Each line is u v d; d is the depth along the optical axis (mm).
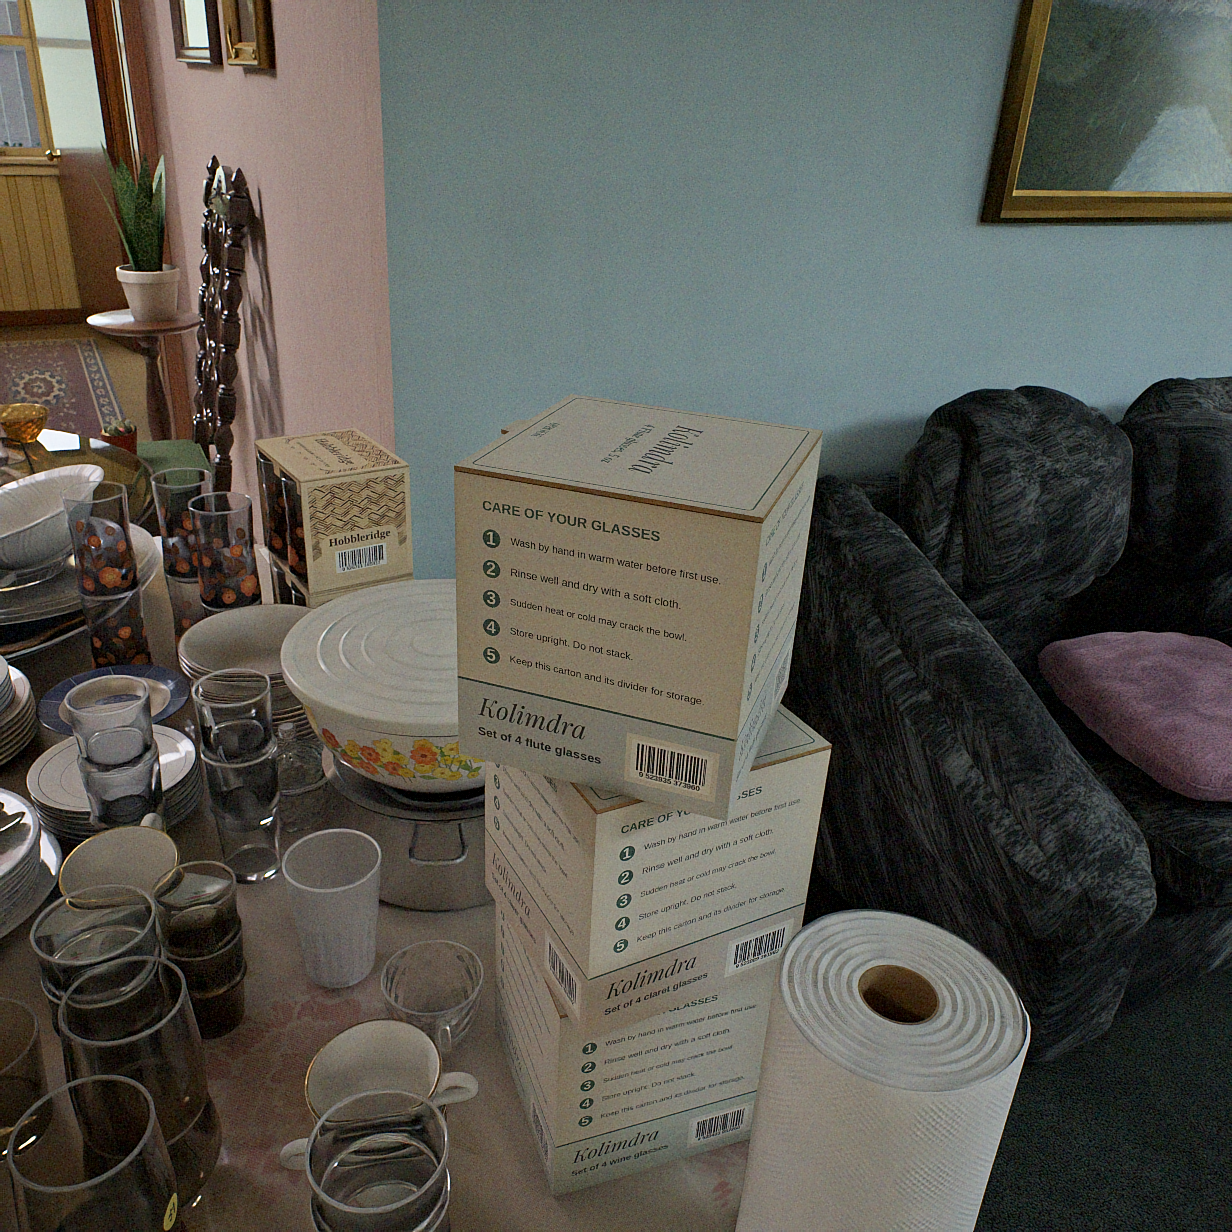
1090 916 1590
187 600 1565
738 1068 766
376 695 910
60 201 6245
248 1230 725
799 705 2104
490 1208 748
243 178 2509
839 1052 531
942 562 2082
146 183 2967
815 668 1955
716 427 633
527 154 1758
